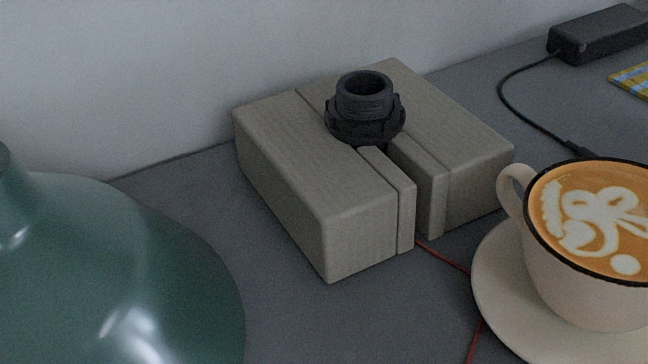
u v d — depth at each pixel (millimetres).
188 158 541
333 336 394
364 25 584
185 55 515
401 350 384
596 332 377
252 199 496
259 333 399
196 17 502
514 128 550
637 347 367
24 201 313
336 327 399
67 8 451
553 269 340
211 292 384
